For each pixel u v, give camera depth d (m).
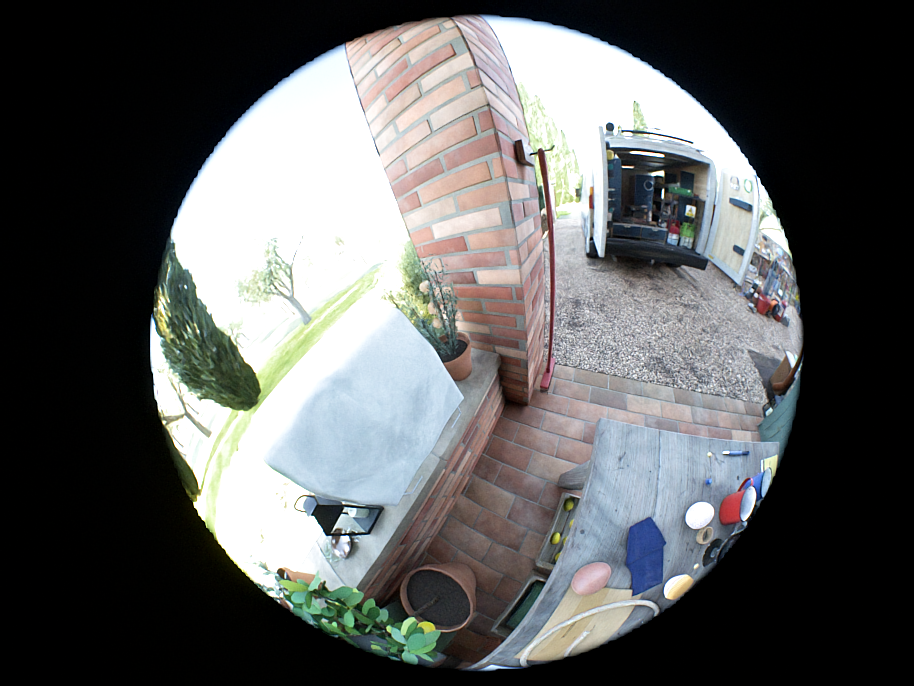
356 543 0.329
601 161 0.855
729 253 0.653
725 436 0.424
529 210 0.530
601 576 0.101
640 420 0.831
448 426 0.655
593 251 2.097
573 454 0.853
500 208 0.408
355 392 0.279
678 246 1.390
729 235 0.576
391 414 0.331
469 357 0.756
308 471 0.185
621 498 0.215
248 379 1.794
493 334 0.810
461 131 0.274
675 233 1.343
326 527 0.245
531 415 1.120
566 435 0.950
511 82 0.246
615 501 0.216
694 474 0.162
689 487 0.151
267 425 0.179
